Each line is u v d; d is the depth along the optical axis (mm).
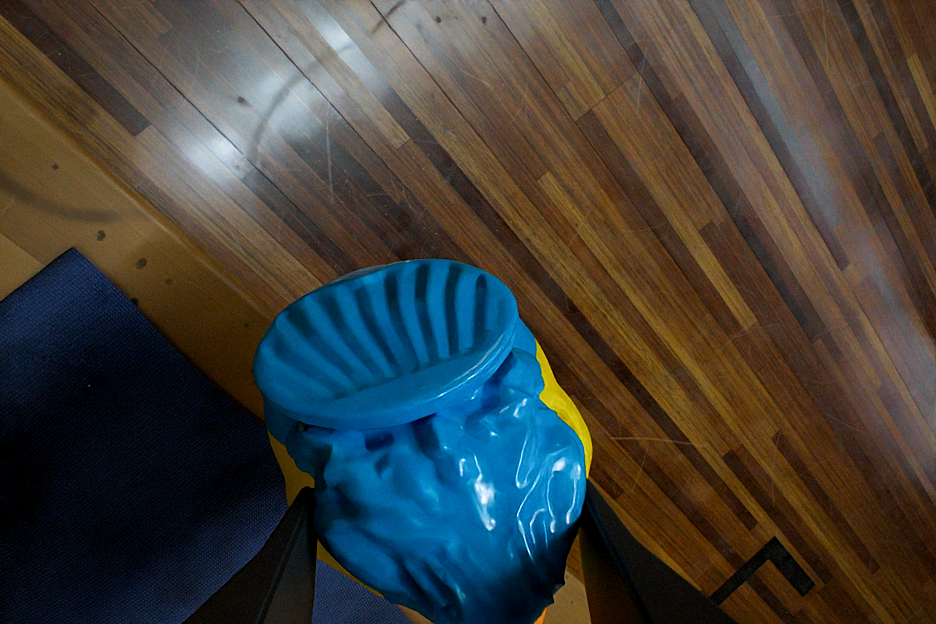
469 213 1266
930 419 1911
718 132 1408
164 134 1056
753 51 1385
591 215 1357
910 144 1603
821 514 1858
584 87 1278
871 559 1993
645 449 1574
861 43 1474
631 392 1514
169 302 290
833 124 1507
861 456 1850
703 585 1770
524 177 1285
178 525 317
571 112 1283
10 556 294
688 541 1706
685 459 1626
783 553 1846
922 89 1570
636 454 1569
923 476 1972
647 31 1292
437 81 1180
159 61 1027
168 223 284
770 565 1842
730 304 1545
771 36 1390
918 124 1595
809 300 1626
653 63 1314
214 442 311
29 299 270
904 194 1640
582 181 1330
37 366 277
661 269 1452
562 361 1428
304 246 1177
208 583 330
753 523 1772
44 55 976
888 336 1758
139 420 297
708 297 1517
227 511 323
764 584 1855
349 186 1176
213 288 294
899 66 1528
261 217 1140
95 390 288
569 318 1405
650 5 1279
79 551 304
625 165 1353
